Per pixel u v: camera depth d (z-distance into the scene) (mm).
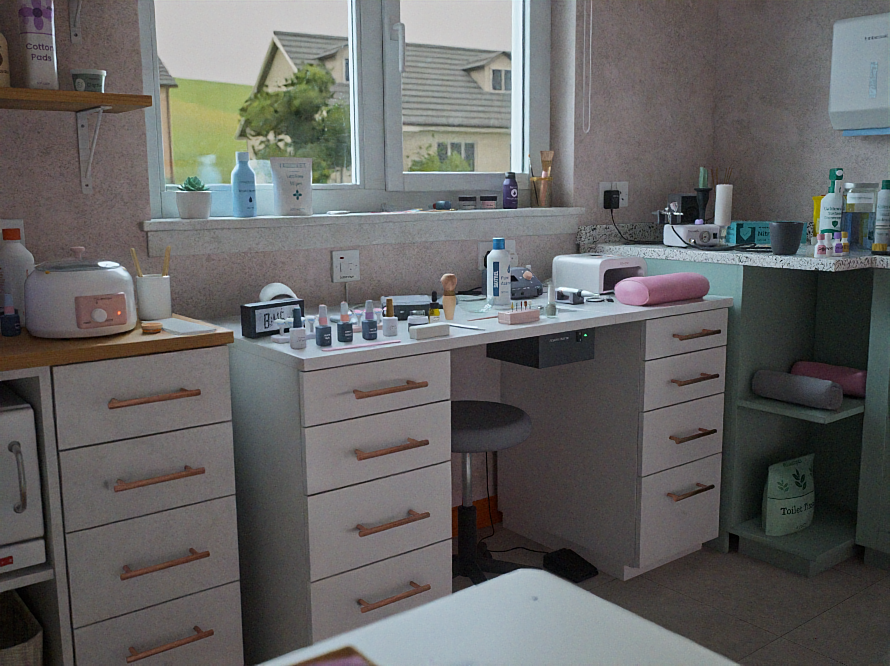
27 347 1541
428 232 2525
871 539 2421
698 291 2398
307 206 2301
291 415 1699
